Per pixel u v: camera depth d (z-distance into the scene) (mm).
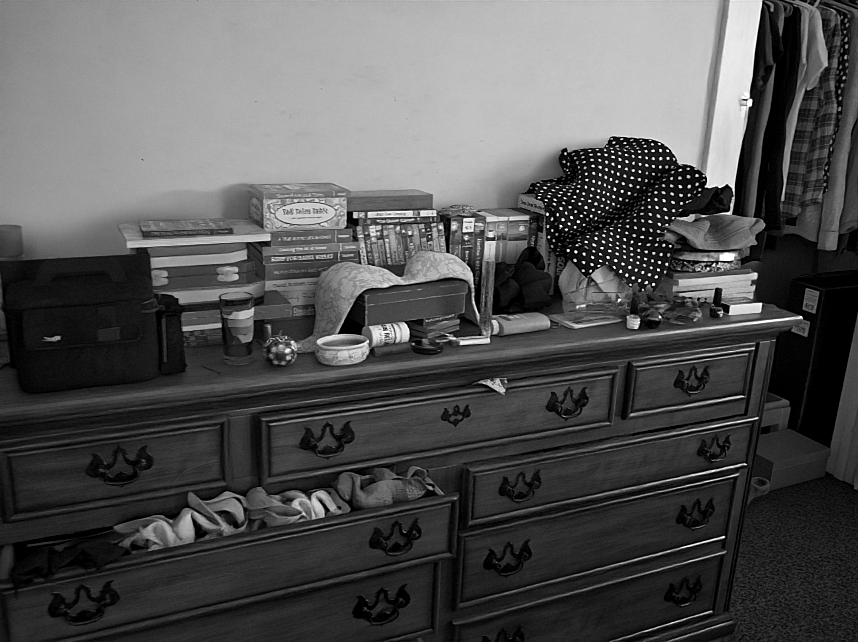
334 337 1459
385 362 1442
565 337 1619
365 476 1459
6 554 1271
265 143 1710
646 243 1860
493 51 1866
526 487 1646
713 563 2004
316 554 1380
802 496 2838
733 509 1975
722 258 1903
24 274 1307
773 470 2840
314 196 1617
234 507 1364
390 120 1810
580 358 1648
